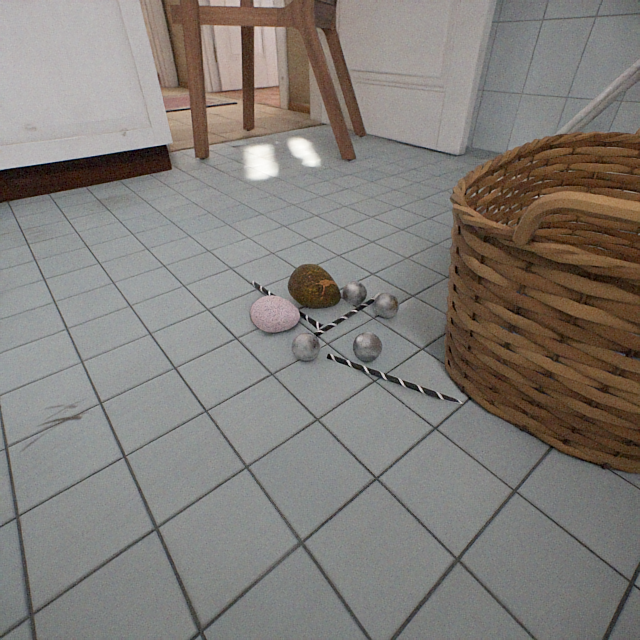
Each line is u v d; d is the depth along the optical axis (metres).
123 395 0.521
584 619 0.322
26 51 0.969
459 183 0.444
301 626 0.318
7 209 1.078
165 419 0.488
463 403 0.505
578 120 0.900
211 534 0.376
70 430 0.476
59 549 0.368
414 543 0.367
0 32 0.931
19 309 0.687
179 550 0.365
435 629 0.316
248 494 0.407
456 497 0.402
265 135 1.812
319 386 0.530
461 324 0.457
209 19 1.225
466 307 0.437
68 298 0.714
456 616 0.323
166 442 0.460
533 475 0.421
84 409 0.503
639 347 0.313
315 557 0.359
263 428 0.475
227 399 0.516
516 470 0.426
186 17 1.208
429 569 0.350
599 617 0.324
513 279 0.358
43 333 0.631
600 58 1.178
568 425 0.413
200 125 1.392
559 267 0.322
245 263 0.816
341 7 1.646
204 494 0.410
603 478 0.419
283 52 2.219
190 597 0.335
